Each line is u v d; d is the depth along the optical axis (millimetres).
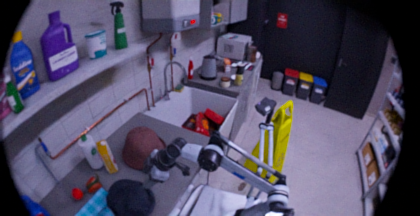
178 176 875
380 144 1385
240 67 1905
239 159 2097
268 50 3447
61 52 529
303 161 2015
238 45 2178
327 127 2565
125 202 622
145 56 1237
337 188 1584
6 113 339
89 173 826
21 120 364
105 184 787
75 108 809
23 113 370
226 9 1735
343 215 1256
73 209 618
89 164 878
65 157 782
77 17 651
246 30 2538
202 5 1322
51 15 434
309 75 3190
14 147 457
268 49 3436
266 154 1586
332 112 2940
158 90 1510
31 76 439
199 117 1528
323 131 2485
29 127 544
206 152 458
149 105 1459
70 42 584
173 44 1509
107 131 1081
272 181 1677
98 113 978
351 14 1941
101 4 749
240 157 2124
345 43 2282
